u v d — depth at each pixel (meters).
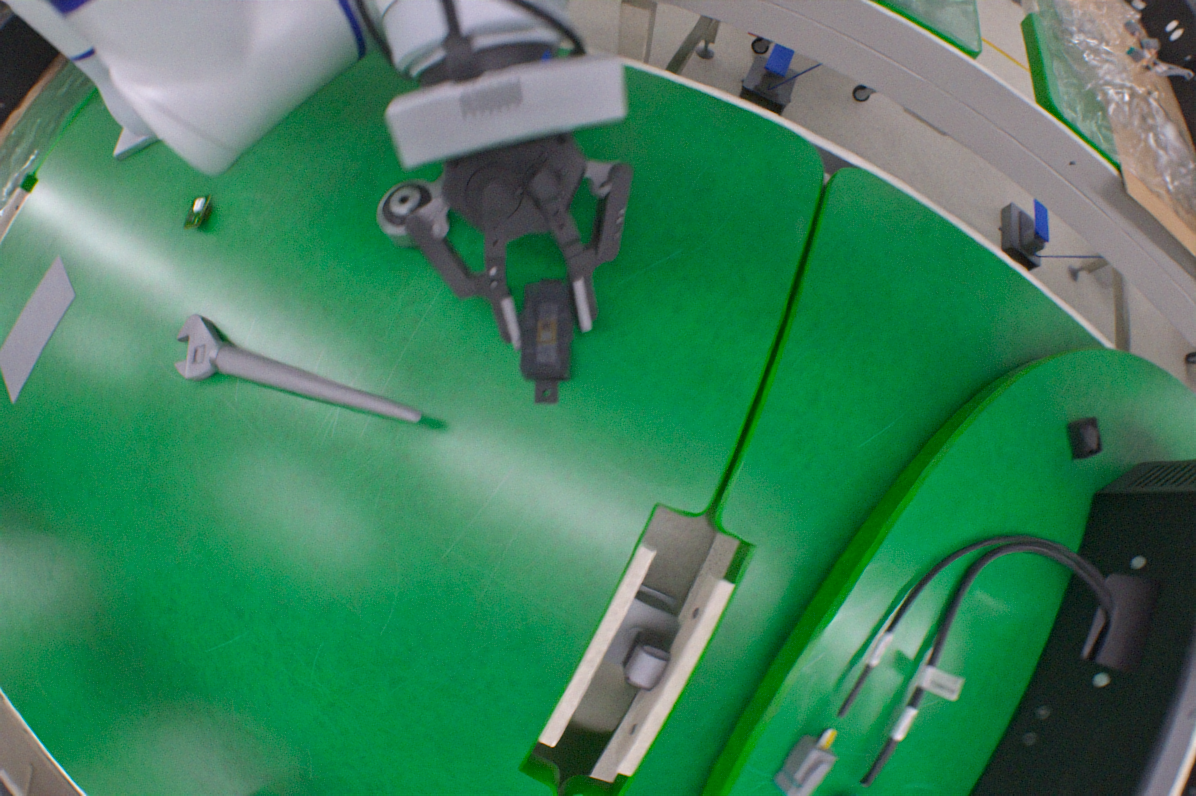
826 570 0.263
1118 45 0.412
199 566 0.262
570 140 0.206
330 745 0.240
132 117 0.298
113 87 0.265
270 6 0.150
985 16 1.516
